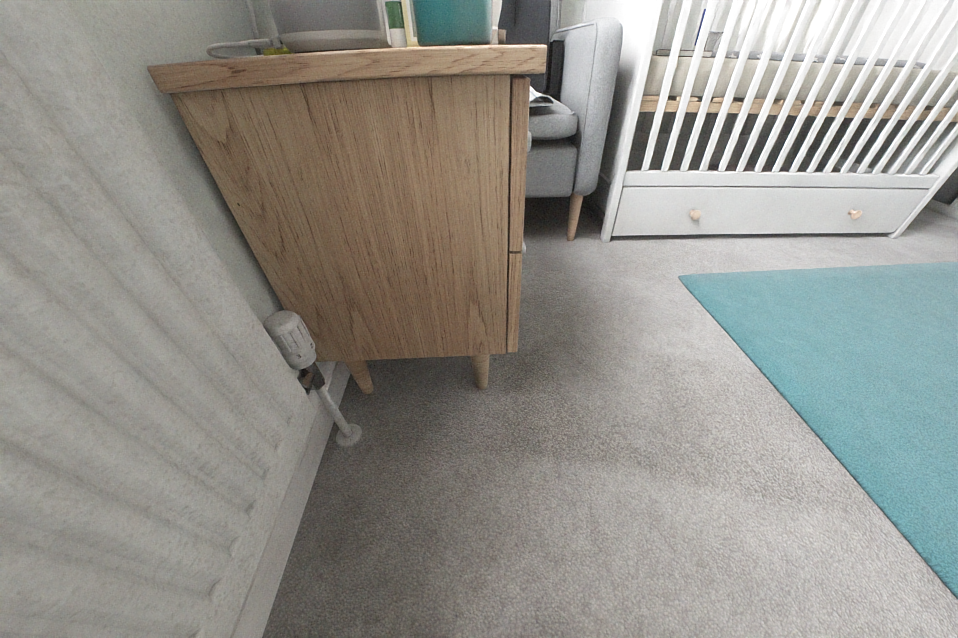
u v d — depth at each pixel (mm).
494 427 596
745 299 863
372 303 461
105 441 182
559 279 962
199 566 238
